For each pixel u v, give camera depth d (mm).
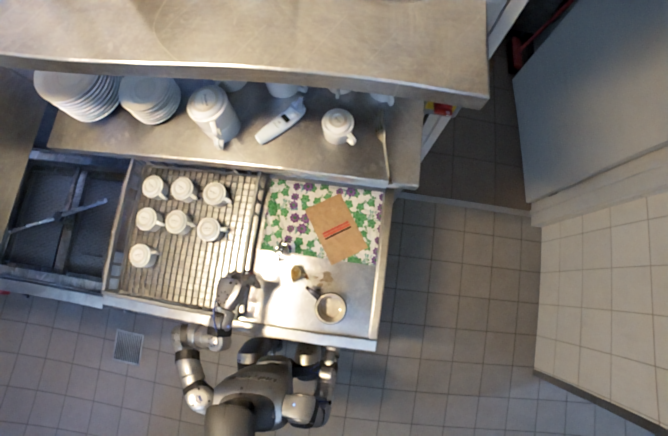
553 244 1876
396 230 2027
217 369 1876
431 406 1838
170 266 1111
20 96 708
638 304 1221
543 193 1851
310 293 1011
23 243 1208
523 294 1955
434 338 1911
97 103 636
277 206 1160
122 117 696
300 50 340
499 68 2244
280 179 1178
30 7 355
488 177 2090
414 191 2071
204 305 1099
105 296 1081
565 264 1734
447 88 333
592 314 1466
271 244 1135
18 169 727
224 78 361
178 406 1832
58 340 1894
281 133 678
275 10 351
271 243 1136
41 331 1903
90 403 1827
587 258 1558
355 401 1846
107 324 1916
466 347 1900
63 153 1199
